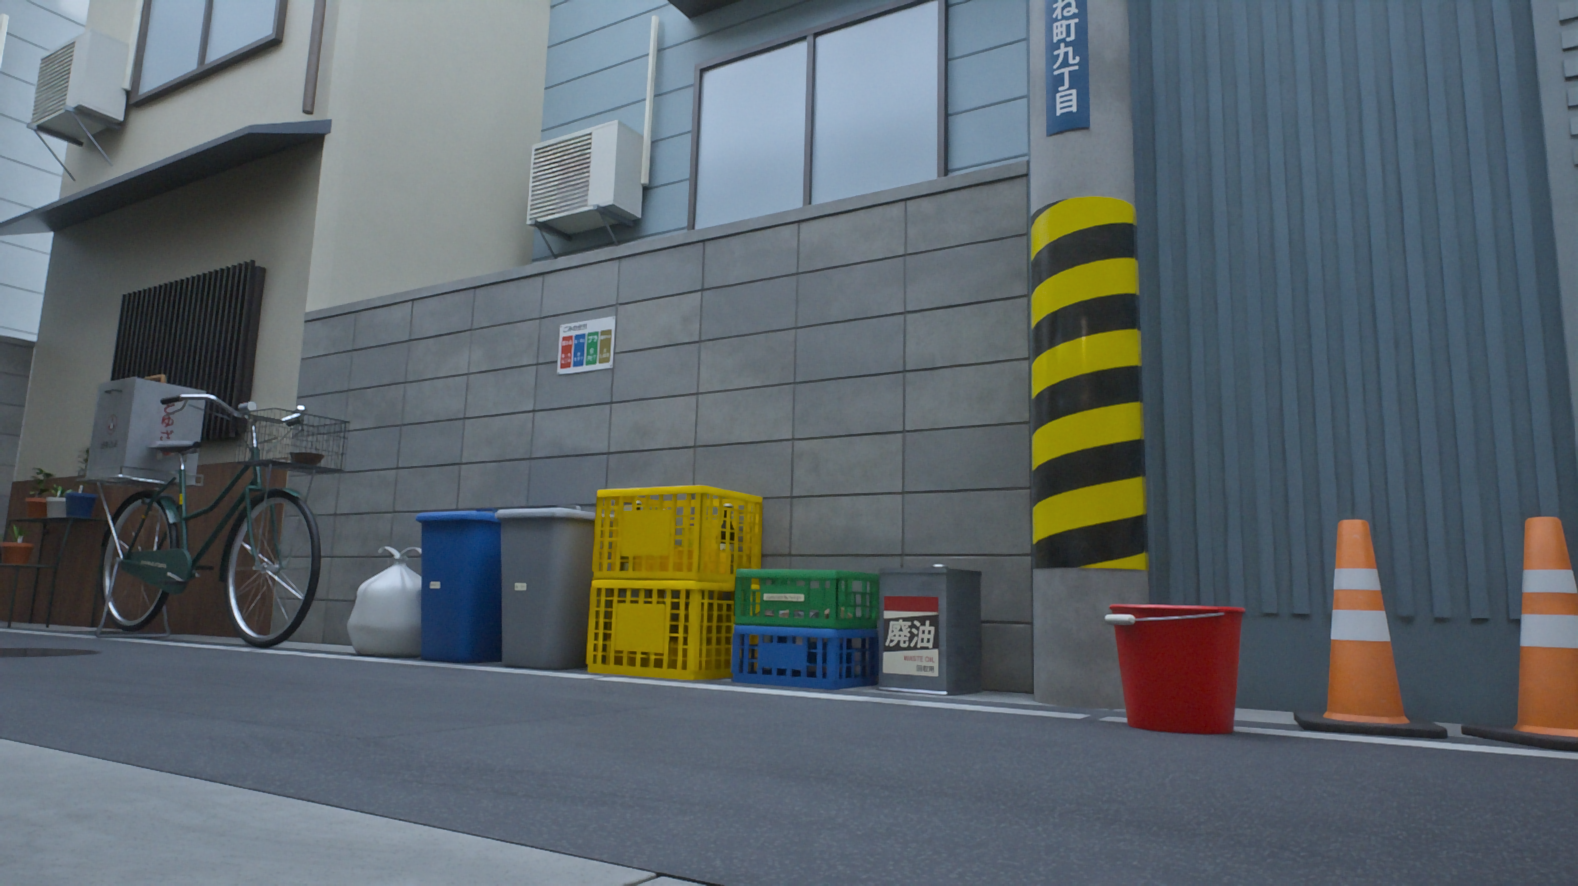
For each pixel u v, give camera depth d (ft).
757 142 18.618
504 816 3.530
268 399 17.070
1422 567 8.095
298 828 3.257
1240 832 3.605
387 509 14.980
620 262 13.289
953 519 10.265
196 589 17.249
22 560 18.497
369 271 18.008
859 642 10.603
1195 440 9.131
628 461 12.664
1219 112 9.474
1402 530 8.187
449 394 14.650
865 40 17.700
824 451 11.188
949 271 10.723
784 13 18.853
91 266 21.320
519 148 21.332
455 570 11.842
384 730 5.676
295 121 17.989
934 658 9.115
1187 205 9.496
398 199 18.634
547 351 13.728
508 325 14.216
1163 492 9.229
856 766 4.866
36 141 23.847
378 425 15.402
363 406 15.671
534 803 3.769
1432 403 8.214
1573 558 7.603
